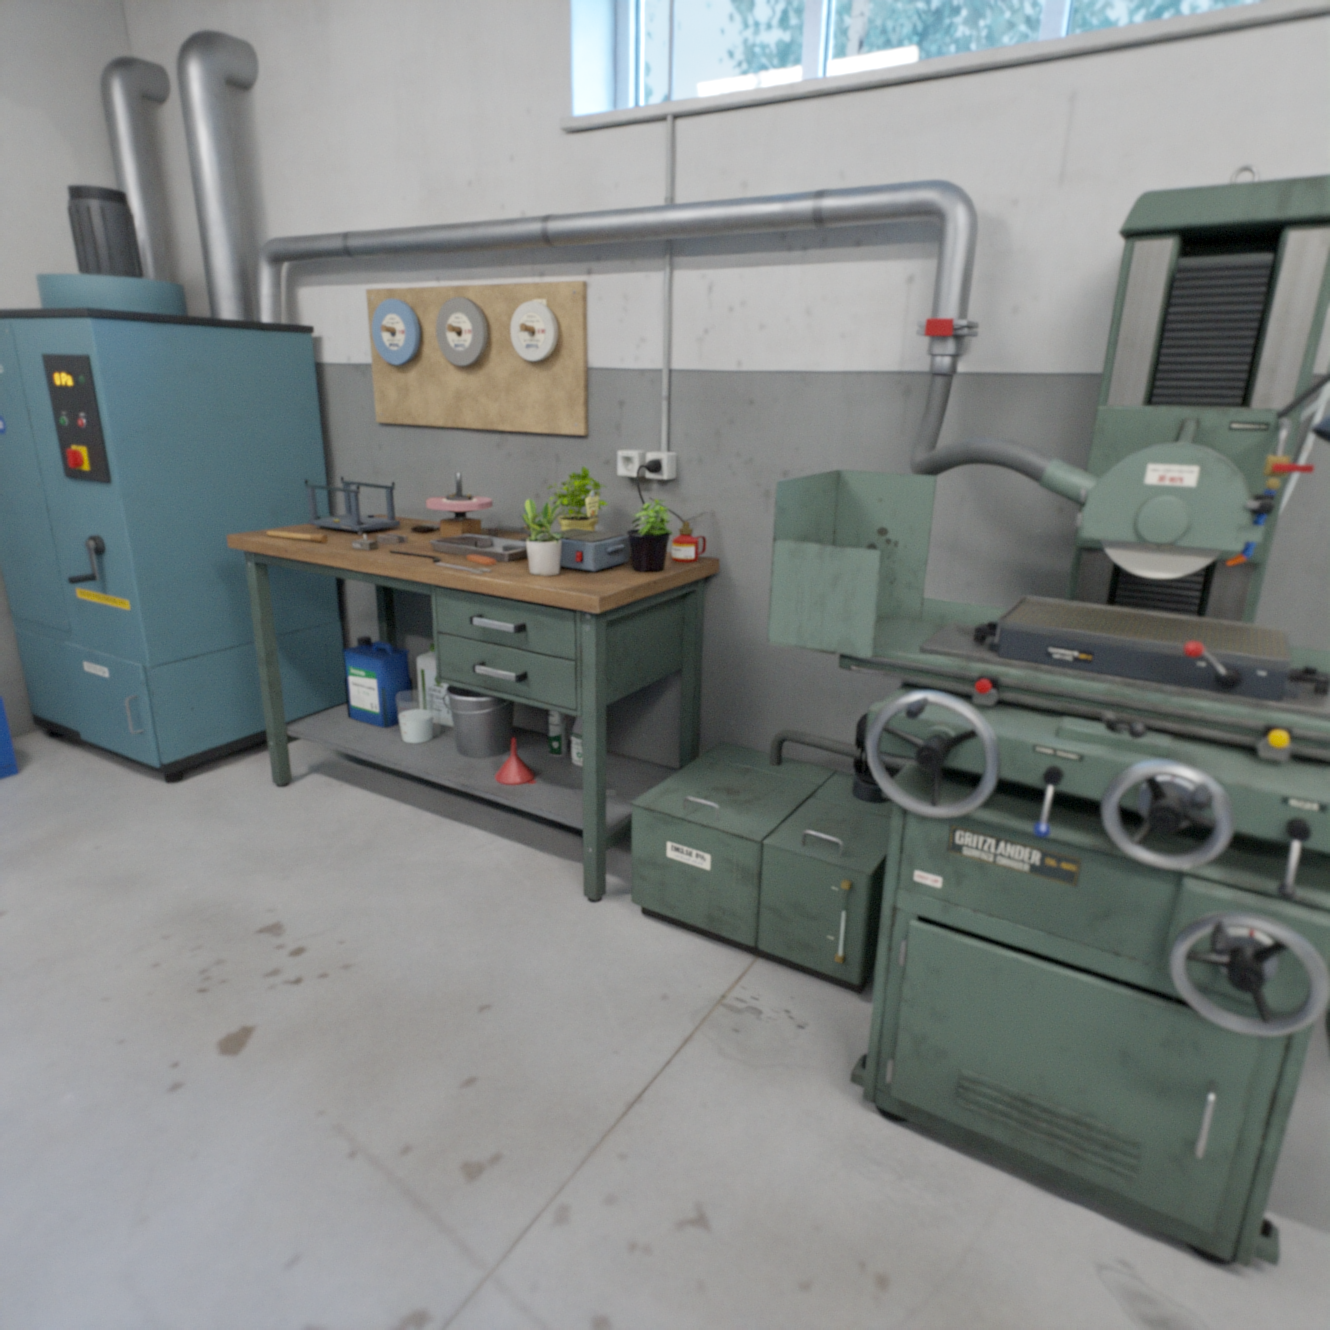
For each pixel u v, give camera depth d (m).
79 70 3.245
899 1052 1.635
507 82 2.595
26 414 2.880
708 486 2.580
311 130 3.019
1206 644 1.395
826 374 2.323
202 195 3.026
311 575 3.353
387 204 2.931
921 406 2.221
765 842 2.059
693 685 2.664
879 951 1.625
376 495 3.295
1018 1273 1.444
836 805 2.248
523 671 2.322
